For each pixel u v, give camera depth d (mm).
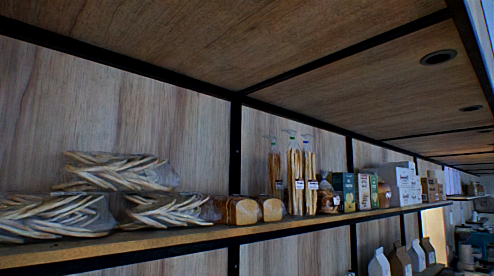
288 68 866
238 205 695
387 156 2293
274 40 703
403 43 708
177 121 918
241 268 1046
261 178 1177
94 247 434
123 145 785
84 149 713
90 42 713
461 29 621
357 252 1732
